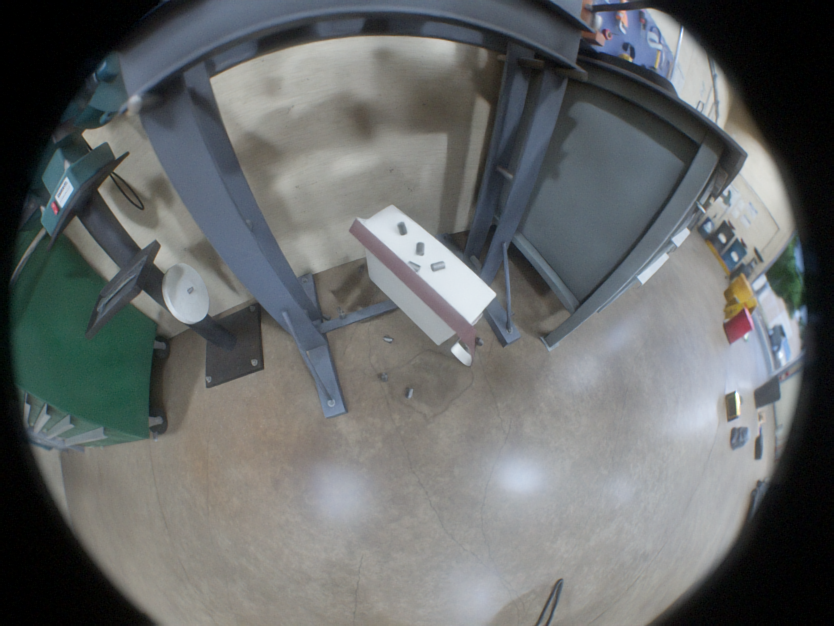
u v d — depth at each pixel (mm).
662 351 729
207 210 234
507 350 772
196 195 205
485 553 412
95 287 259
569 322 636
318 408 667
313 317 762
